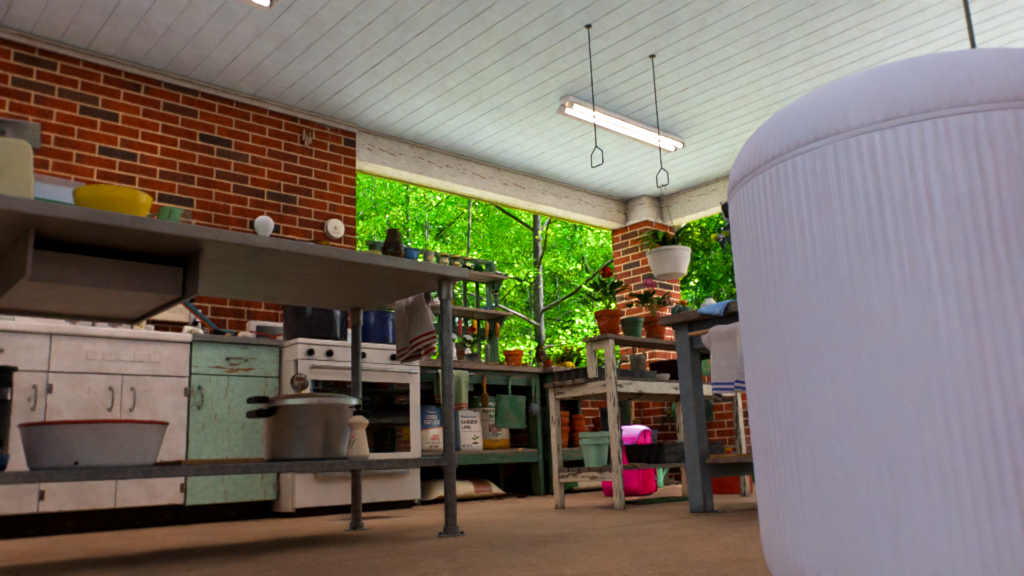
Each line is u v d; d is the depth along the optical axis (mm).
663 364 4391
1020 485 375
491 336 5975
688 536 2288
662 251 4437
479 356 5459
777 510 467
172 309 4482
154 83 4698
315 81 4925
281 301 3061
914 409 399
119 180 4469
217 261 2449
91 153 4396
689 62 4889
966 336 394
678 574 1566
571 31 4477
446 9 4209
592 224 7332
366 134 5650
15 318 3983
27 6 4023
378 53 4625
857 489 414
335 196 5378
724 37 4613
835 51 4831
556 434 3934
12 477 1861
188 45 4452
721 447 4304
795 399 452
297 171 5222
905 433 400
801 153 459
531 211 7534
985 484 380
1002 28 4646
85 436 2095
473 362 5238
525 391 5858
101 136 4446
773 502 471
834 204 439
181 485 3822
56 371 3561
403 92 5120
